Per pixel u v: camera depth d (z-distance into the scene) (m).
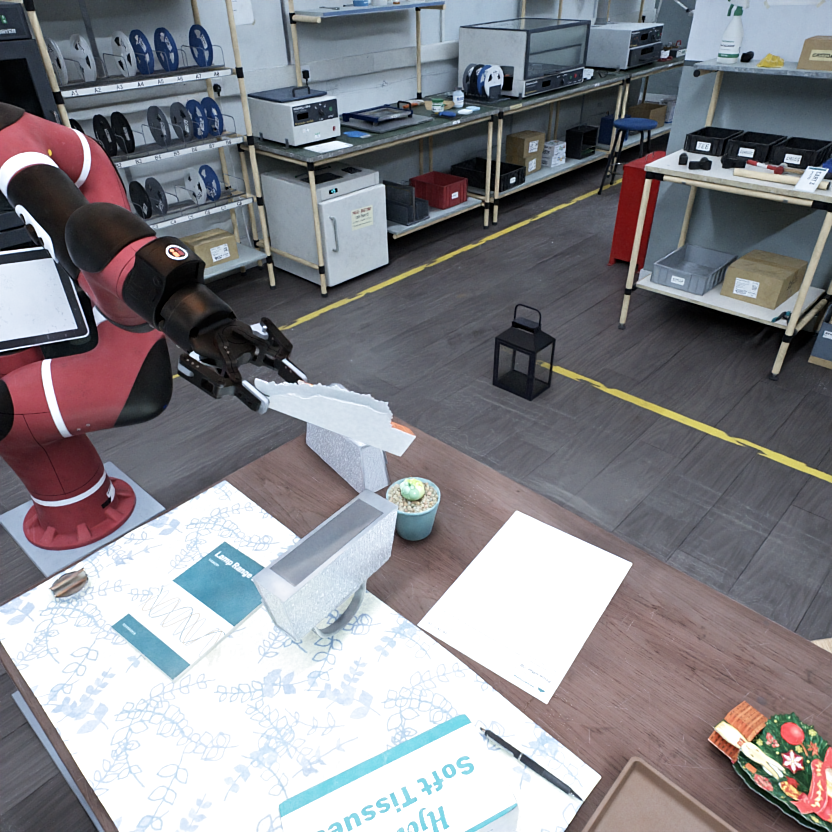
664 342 3.159
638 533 2.133
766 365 2.966
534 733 0.832
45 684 0.906
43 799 1.504
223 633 0.954
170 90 3.273
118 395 1.106
